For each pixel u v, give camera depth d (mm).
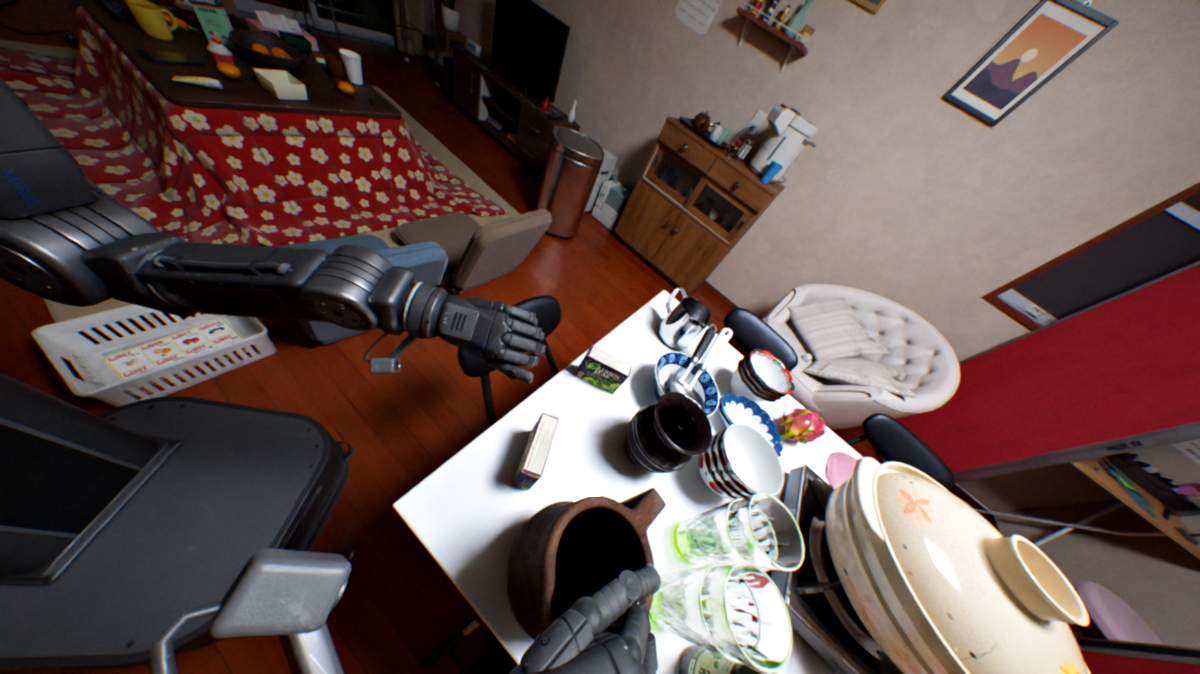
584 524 374
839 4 1429
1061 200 1324
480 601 331
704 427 442
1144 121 1141
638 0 1868
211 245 301
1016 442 1481
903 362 1591
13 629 448
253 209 1229
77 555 503
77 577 493
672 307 833
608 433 519
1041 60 1200
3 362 766
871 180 1639
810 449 700
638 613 161
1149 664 818
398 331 326
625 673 124
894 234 1684
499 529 377
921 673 336
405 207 1640
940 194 1519
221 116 1084
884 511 398
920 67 1378
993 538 390
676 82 1951
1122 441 1233
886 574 355
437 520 359
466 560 347
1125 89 1134
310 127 1272
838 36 1475
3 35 1339
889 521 387
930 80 1379
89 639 466
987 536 387
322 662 87
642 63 2012
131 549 529
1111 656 863
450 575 335
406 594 796
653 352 690
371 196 1536
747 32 1652
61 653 451
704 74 1847
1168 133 1126
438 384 1160
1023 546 364
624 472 487
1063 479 1747
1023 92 1255
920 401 1282
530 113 2231
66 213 280
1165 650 800
